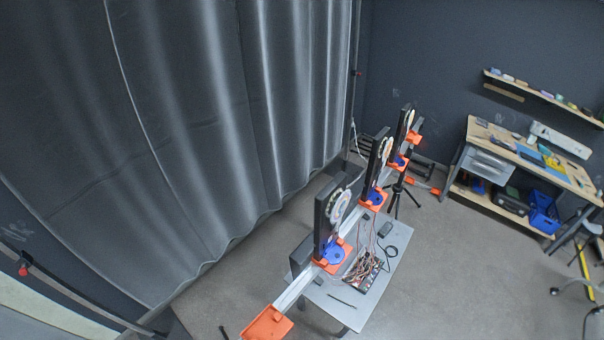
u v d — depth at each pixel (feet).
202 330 3.527
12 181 0.878
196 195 2.825
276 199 4.393
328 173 7.464
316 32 3.554
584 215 3.025
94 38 1.173
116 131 1.709
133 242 2.209
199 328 3.551
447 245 5.051
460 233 5.303
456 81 5.690
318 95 4.405
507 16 3.670
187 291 4.178
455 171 5.464
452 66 5.537
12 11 0.549
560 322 2.623
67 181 1.344
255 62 2.697
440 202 6.286
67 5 0.850
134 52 1.510
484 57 4.733
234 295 4.226
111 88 1.500
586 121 3.220
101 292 2.460
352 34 5.793
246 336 1.273
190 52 1.955
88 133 1.401
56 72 0.982
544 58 3.493
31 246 1.417
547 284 3.490
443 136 6.906
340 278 2.719
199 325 3.602
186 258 3.052
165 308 3.770
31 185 1.038
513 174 5.626
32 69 0.828
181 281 3.143
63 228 1.380
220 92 2.527
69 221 1.431
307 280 1.663
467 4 4.235
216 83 2.400
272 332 1.309
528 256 4.304
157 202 2.418
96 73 1.333
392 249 3.195
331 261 1.772
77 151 1.396
